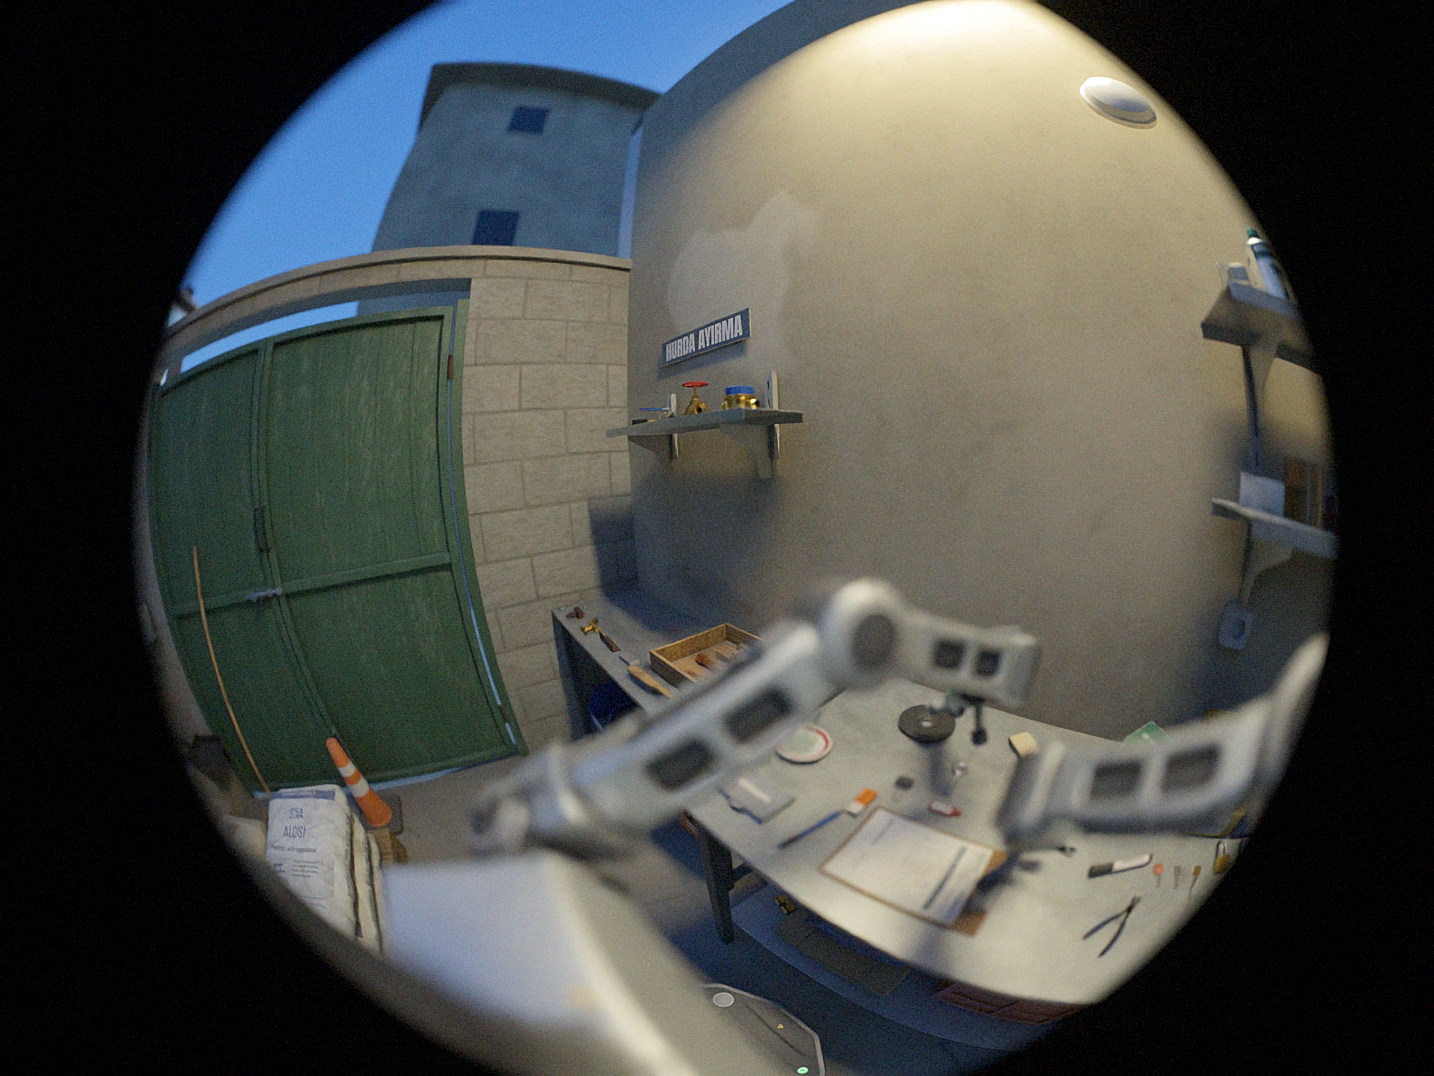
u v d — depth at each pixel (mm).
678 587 1591
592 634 1370
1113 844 217
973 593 714
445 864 755
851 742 661
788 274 937
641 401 1617
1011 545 641
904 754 602
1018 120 320
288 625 753
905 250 677
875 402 831
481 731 1408
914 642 322
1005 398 605
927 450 757
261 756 477
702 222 1156
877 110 559
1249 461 192
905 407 777
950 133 464
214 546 449
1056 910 172
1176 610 356
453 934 78
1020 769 216
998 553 664
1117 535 463
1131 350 375
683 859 1055
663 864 1024
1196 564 321
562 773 249
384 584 1114
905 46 364
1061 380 507
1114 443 447
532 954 87
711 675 340
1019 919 192
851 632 293
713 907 632
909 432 782
